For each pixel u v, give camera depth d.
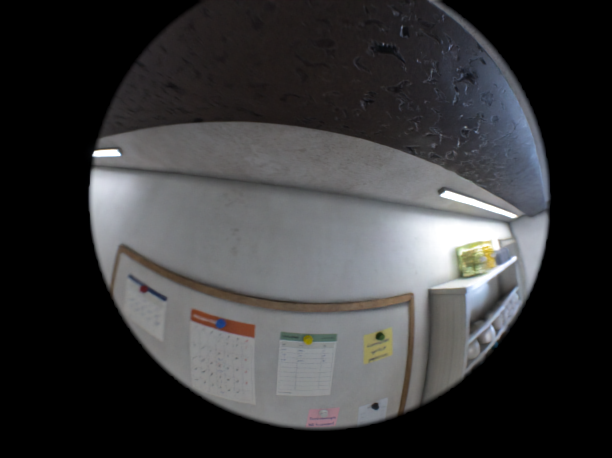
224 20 0.061
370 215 0.479
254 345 0.222
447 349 0.196
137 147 0.254
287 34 0.088
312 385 0.183
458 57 0.072
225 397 0.110
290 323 0.271
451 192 0.404
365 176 0.400
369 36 0.085
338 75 0.129
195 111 0.156
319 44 0.098
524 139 0.104
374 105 0.158
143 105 0.111
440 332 0.252
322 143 0.305
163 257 0.265
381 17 0.065
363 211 0.481
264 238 0.377
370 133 0.201
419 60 0.094
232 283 0.298
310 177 0.420
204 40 0.073
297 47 0.101
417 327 0.301
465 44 0.055
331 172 0.394
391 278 0.380
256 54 0.103
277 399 0.144
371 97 0.149
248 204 0.415
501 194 0.287
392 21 0.066
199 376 0.124
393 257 0.417
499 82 0.066
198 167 0.380
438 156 0.216
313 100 0.160
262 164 0.374
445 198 0.474
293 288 0.327
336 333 0.273
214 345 0.192
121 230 0.232
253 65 0.115
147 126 0.151
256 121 0.189
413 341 0.263
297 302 0.306
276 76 0.130
